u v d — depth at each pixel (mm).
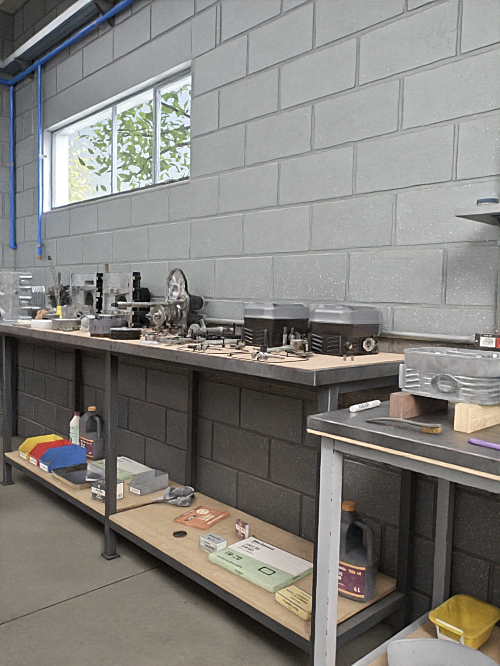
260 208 2498
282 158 2392
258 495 2553
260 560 2075
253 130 2512
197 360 1847
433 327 1899
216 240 2721
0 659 1820
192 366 2035
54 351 4102
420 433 1235
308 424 1388
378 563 2087
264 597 1860
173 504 2644
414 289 1947
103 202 3515
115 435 2511
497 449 1113
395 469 2023
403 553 1933
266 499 2516
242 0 2541
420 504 1954
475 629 1713
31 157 4309
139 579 2353
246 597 1858
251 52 2507
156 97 3166
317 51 2237
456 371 1296
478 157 1770
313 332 1919
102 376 3586
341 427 1313
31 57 4127
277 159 2413
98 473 3079
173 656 1857
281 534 2359
